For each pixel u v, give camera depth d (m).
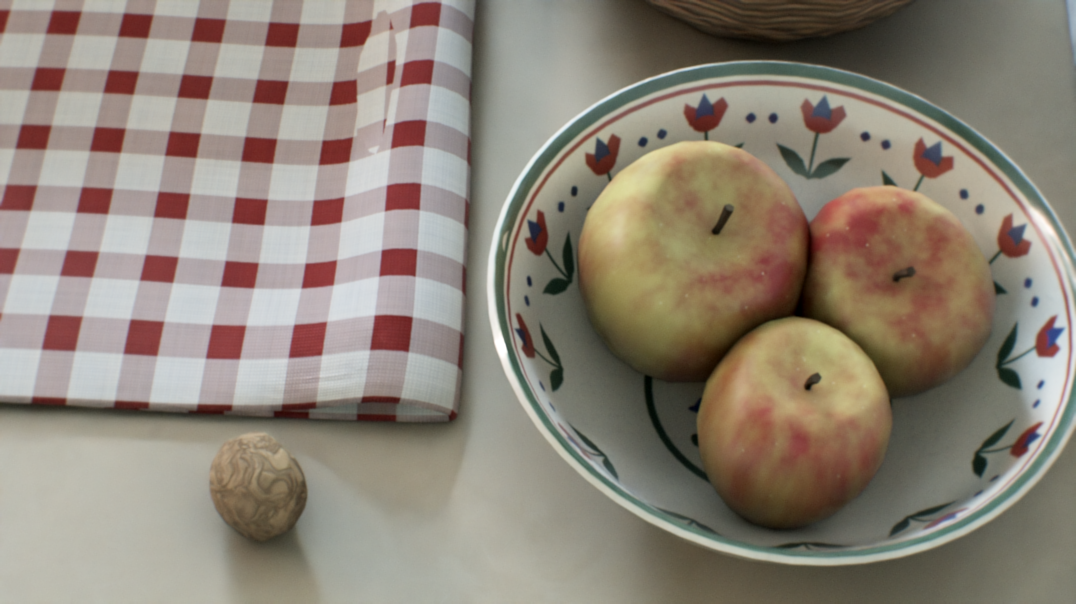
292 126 0.728
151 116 0.728
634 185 0.609
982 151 0.651
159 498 0.638
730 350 0.602
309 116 0.731
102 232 0.695
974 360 0.645
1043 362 0.618
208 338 0.669
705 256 0.604
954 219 0.617
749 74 0.668
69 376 0.659
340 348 0.659
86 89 0.735
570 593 0.624
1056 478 0.656
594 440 0.615
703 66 0.665
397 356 0.656
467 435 0.658
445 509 0.640
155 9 0.759
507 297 0.611
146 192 0.707
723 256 0.605
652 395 0.659
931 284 0.607
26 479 0.640
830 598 0.626
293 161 0.718
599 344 0.652
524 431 0.659
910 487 0.620
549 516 0.640
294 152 0.721
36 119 0.726
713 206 0.614
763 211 0.612
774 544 0.592
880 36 0.776
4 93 0.733
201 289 0.682
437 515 0.639
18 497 0.636
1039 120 0.753
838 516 0.617
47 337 0.667
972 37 0.779
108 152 0.717
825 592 0.627
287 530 0.621
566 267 0.651
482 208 0.716
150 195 0.706
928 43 0.775
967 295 0.604
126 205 0.703
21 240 0.692
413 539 0.633
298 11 0.761
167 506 0.636
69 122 0.725
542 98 0.749
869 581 0.630
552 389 0.616
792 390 0.586
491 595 0.622
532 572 0.628
